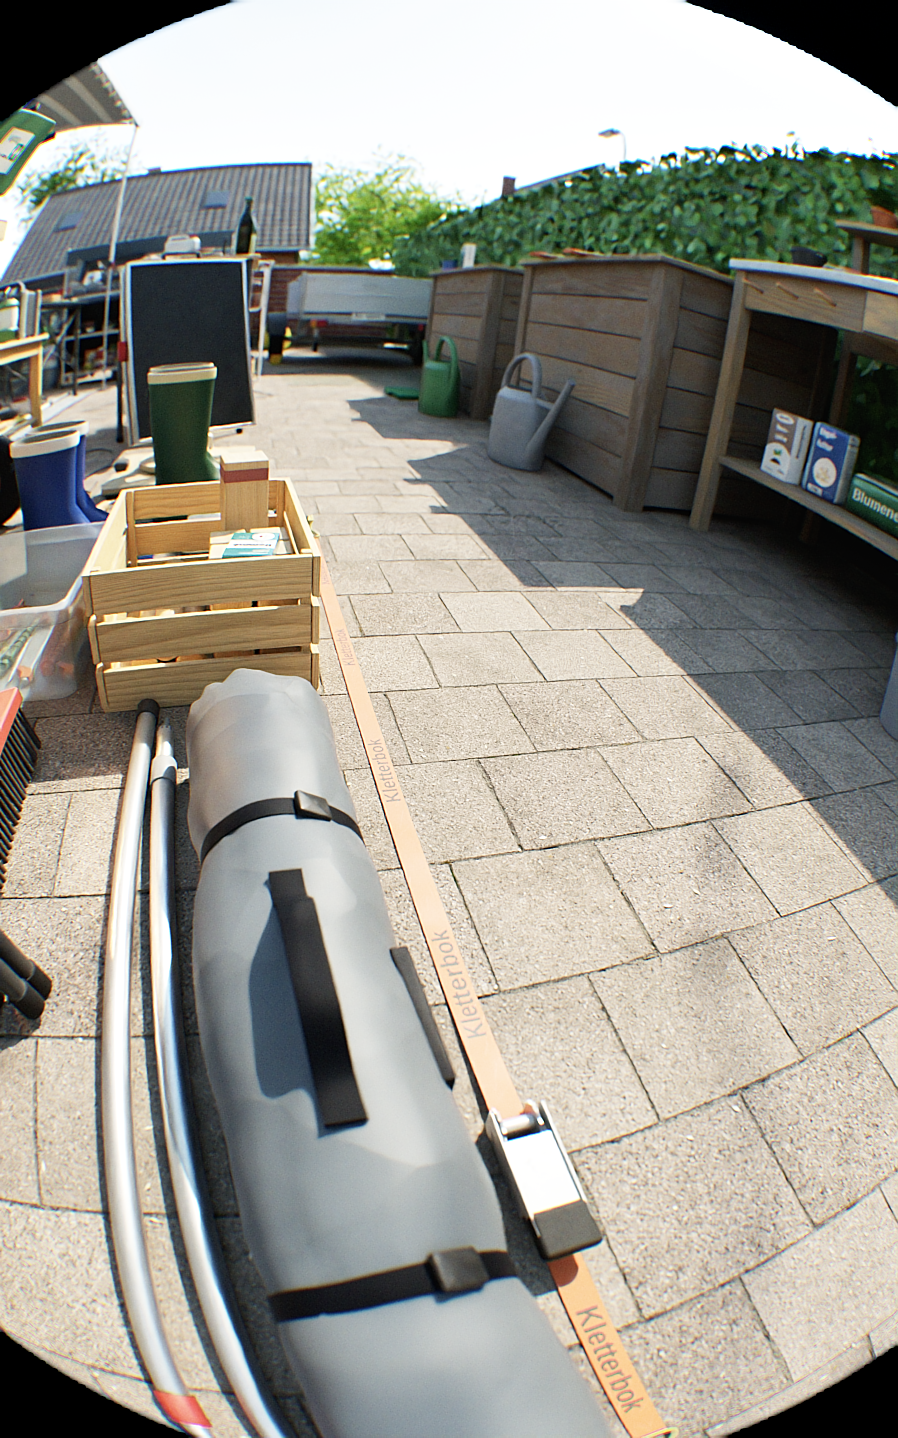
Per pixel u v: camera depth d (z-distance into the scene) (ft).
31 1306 0.721
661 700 3.294
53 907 1.817
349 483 5.997
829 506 4.689
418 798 2.496
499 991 1.838
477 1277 0.847
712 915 2.142
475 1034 1.688
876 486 4.309
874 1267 0.993
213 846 1.728
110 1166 1.127
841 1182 1.279
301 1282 0.830
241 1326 0.879
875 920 2.143
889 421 5.635
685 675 3.560
